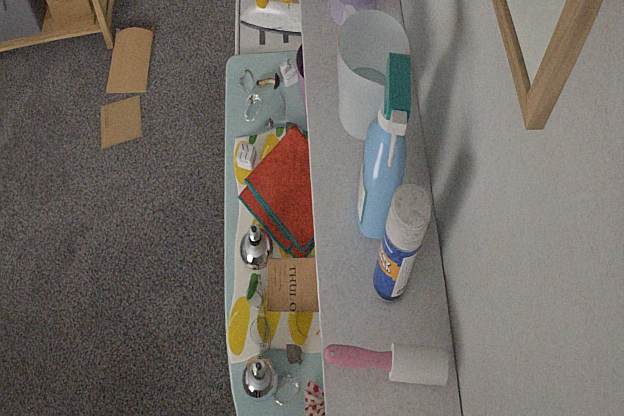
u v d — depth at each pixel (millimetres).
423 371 723
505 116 554
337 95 930
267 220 1307
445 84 764
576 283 416
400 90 614
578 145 404
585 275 401
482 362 655
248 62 1486
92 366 2060
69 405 1998
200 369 2068
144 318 2136
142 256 2233
